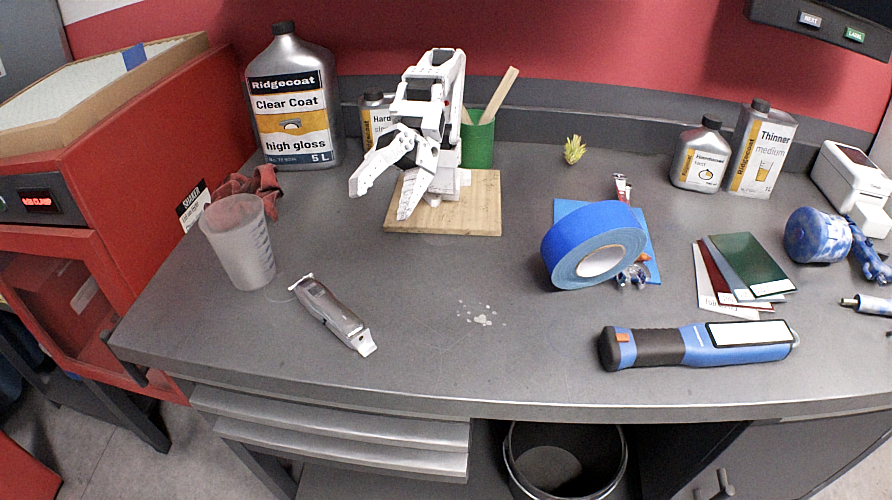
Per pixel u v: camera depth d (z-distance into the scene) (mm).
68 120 491
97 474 1185
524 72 854
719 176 743
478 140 792
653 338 482
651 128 862
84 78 681
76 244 548
